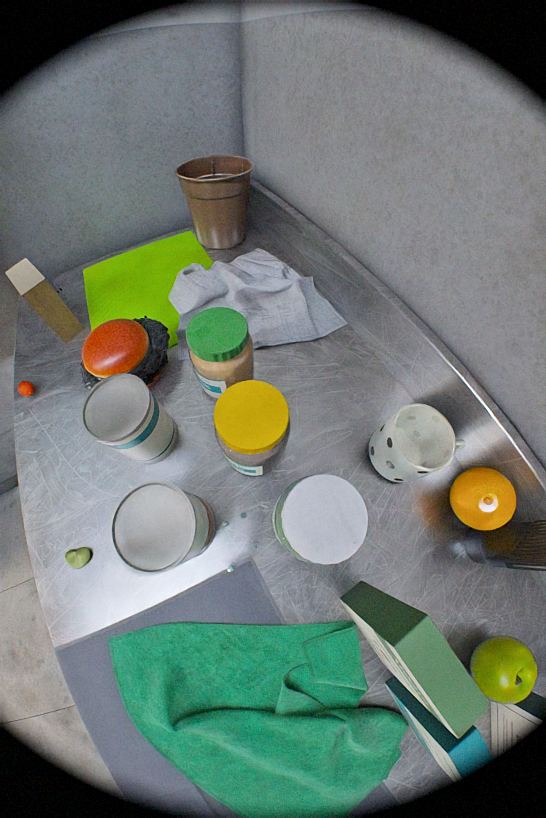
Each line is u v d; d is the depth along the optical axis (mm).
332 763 171
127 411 254
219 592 266
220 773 173
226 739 185
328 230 412
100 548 280
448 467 336
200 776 170
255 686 221
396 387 392
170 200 527
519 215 169
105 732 184
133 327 328
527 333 213
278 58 273
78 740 621
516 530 243
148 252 530
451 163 195
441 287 282
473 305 255
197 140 442
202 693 215
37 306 336
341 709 202
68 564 260
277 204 459
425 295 309
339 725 187
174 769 173
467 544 285
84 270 505
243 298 438
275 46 261
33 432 341
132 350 316
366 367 407
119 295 465
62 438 339
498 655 191
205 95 371
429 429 309
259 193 493
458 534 297
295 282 423
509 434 252
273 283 423
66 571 264
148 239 580
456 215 222
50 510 294
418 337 321
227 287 447
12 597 855
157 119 374
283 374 396
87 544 280
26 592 874
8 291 477
